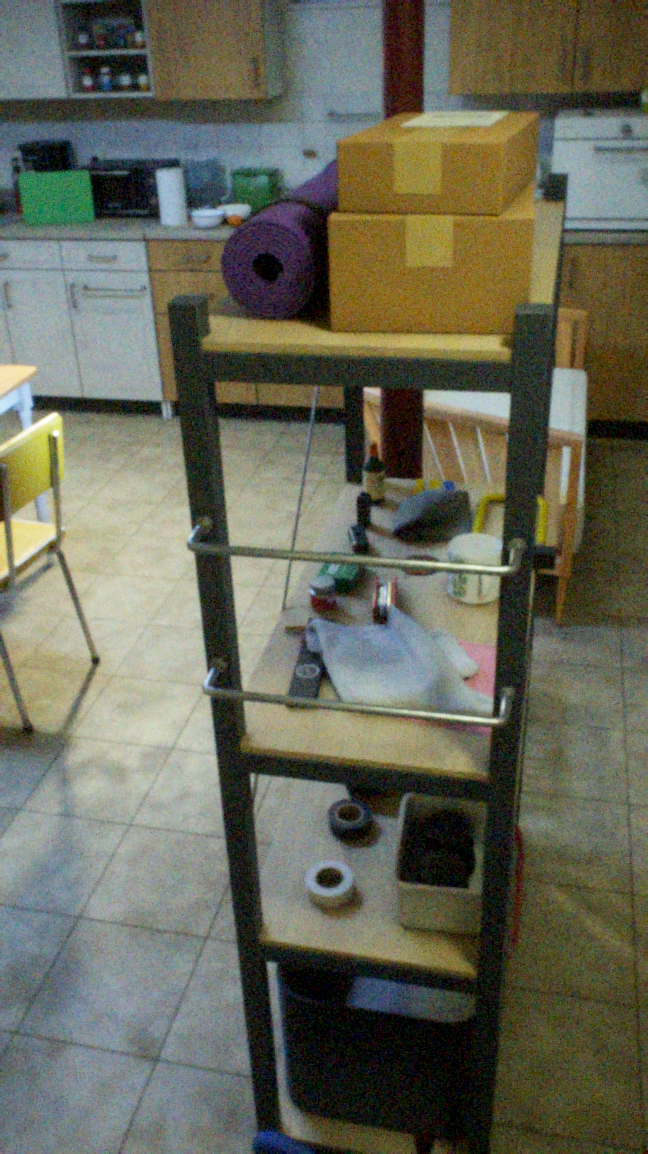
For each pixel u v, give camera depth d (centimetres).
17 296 495.0
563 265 433.3
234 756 138.3
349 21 462.1
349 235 105.9
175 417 514.2
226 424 503.2
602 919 227.4
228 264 114.3
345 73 472.8
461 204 103.0
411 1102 174.3
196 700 304.4
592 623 333.6
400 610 166.1
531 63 425.1
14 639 337.5
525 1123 187.0
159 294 479.6
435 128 109.9
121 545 393.8
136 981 217.3
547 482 312.1
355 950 153.0
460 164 101.2
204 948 224.3
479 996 150.5
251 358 110.0
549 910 230.1
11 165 525.5
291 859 169.6
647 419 457.1
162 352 493.5
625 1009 207.2
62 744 288.3
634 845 246.7
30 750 286.5
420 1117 175.8
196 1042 204.0
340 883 161.3
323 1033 170.6
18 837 256.5
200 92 459.6
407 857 167.8
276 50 462.7
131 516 416.0
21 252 483.5
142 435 494.2
